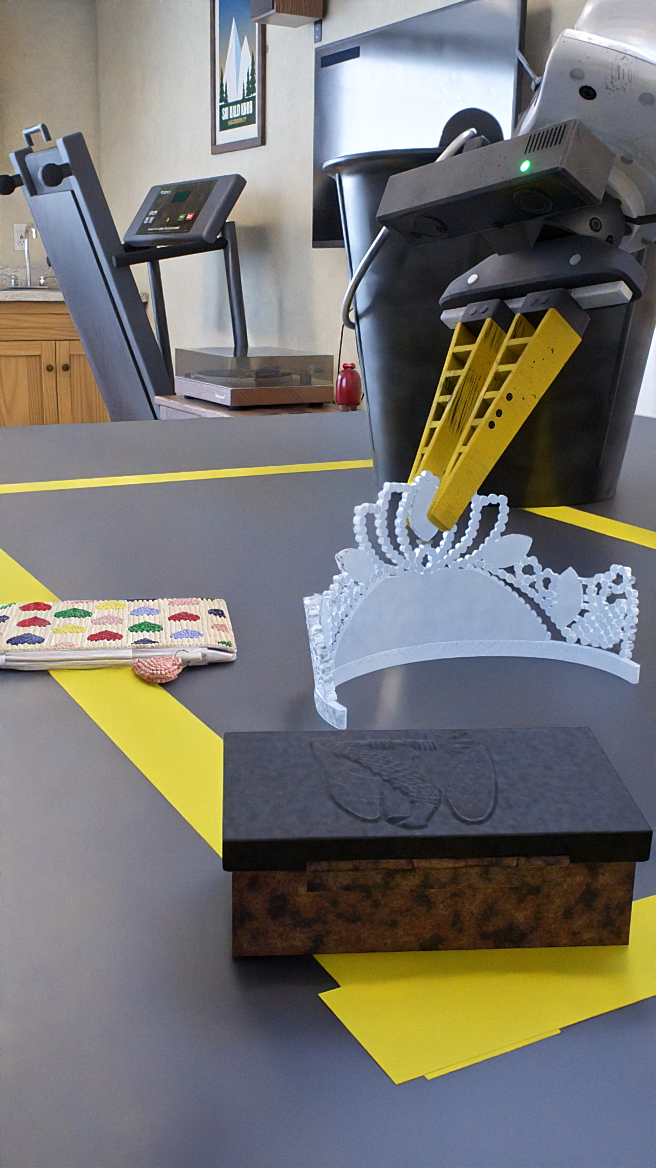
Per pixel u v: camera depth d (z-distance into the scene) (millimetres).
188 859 372
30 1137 252
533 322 564
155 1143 251
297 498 969
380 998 302
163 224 4055
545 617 643
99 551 775
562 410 917
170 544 799
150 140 4880
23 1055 278
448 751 353
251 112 4048
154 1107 261
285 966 315
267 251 4076
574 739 362
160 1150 249
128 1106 262
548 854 315
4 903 344
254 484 1029
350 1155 248
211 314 4538
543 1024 292
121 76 5085
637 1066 278
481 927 322
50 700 507
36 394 4975
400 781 335
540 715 499
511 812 322
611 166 519
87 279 3866
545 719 495
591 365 911
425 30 2969
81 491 983
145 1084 269
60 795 415
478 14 2781
